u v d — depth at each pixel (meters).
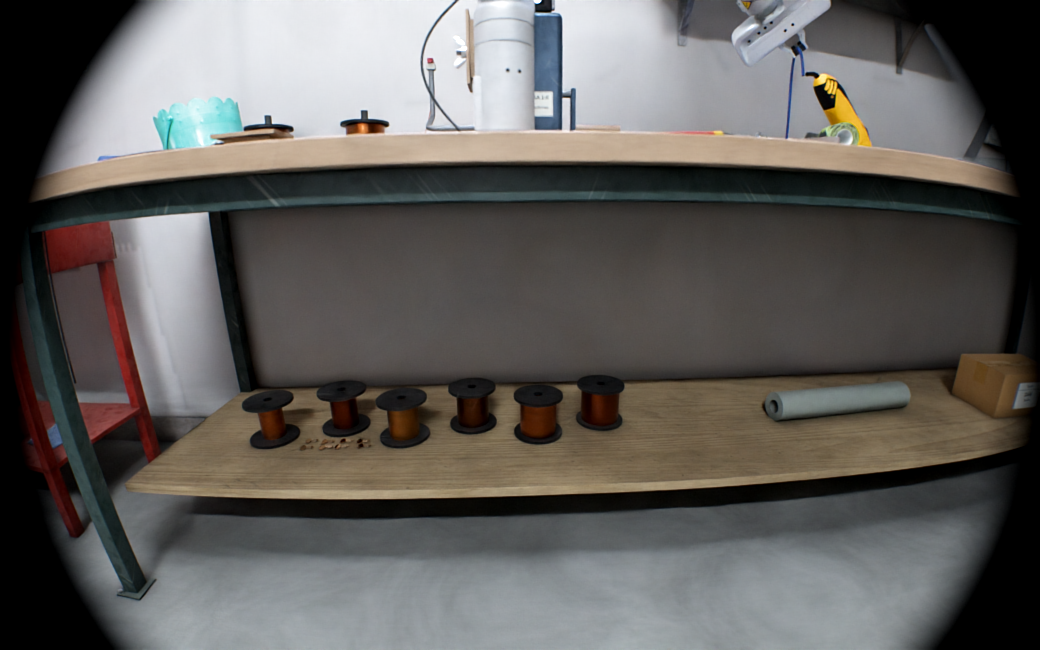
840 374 1.496
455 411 1.266
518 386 1.435
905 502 1.134
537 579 0.957
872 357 1.521
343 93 1.211
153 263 1.320
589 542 1.066
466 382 1.191
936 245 1.407
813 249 1.397
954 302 1.473
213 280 1.347
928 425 1.114
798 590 0.888
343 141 0.572
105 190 0.609
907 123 1.283
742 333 1.472
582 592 0.920
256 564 0.974
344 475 0.963
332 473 0.970
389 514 1.167
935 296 1.463
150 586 0.870
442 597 0.909
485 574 0.972
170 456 1.012
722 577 0.942
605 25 1.186
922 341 1.513
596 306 1.425
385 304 1.395
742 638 0.789
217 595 0.876
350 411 1.147
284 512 1.162
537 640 0.809
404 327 1.419
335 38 1.165
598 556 1.020
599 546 1.052
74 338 1.377
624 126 1.270
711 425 1.170
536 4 0.772
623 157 0.593
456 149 0.582
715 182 0.650
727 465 0.986
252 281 1.355
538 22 0.778
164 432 1.486
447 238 1.343
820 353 1.507
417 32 1.173
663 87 1.241
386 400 1.085
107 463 1.336
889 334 1.498
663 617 0.850
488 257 1.365
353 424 1.161
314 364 1.443
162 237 1.299
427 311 1.407
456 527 1.121
